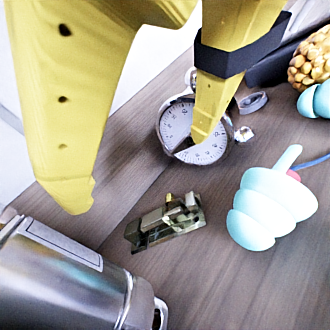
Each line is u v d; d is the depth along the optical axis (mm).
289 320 52
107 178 157
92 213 152
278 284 59
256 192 62
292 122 114
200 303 71
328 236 60
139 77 193
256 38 51
